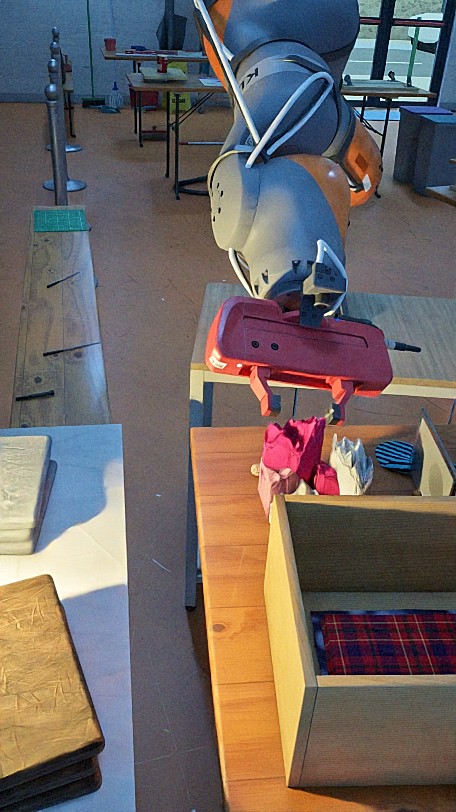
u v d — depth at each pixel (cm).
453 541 85.3
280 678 73.6
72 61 802.8
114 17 787.6
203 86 472.6
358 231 463.3
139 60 604.2
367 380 72.1
